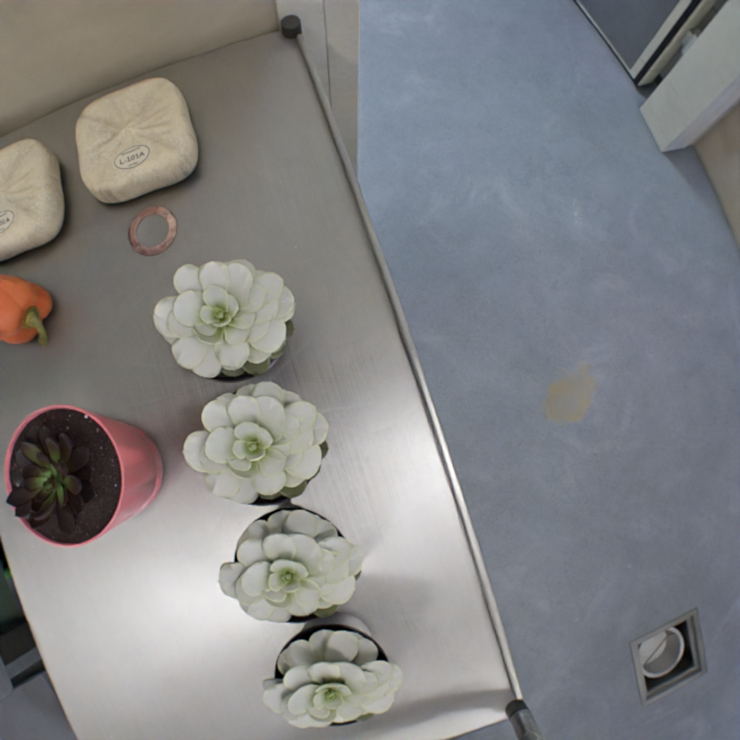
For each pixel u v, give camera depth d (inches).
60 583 21.41
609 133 60.26
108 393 22.43
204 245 23.20
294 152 23.74
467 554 21.71
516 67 61.24
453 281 57.83
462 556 21.70
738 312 57.70
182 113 22.01
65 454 16.52
